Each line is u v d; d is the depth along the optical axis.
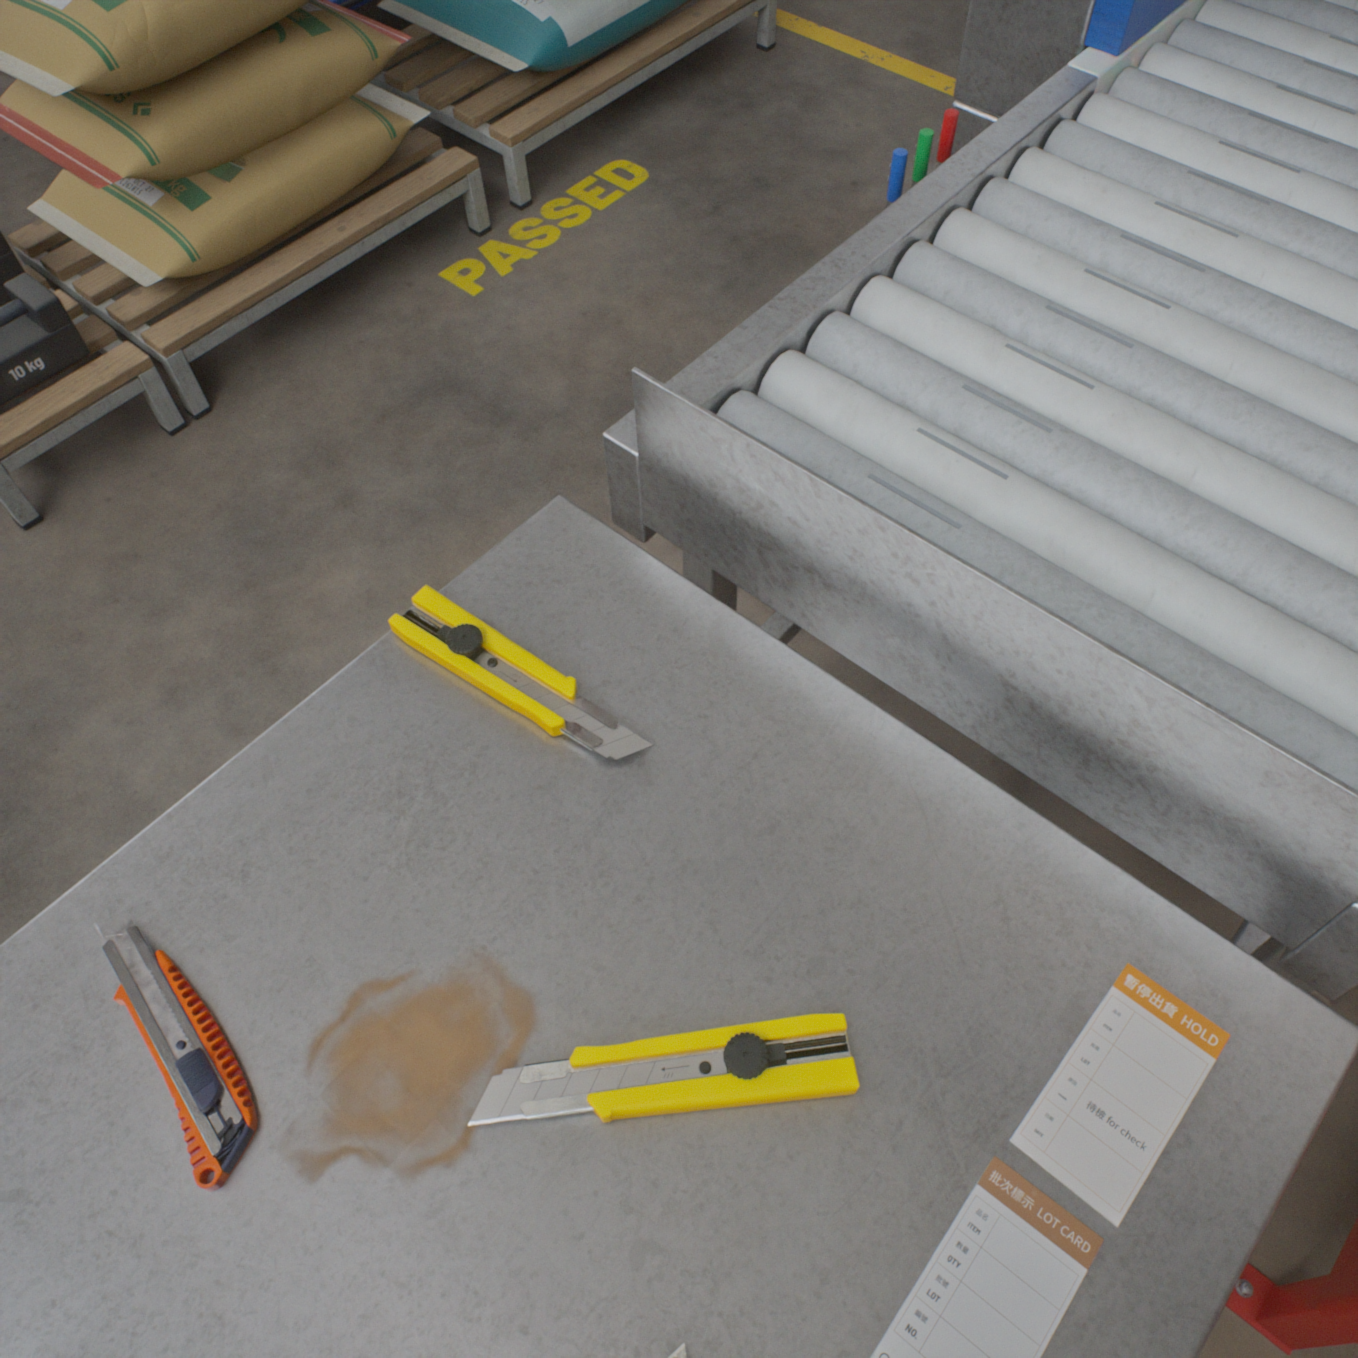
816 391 0.837
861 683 1.545
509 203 2.189
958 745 1.487
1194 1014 0.588
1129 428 0.812
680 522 0.802
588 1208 0.543
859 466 0.790
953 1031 0.587
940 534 0.756
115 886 0.642
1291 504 0.766
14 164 2.296
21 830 1.442
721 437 0.699
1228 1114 0.561
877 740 0.687
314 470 1.793
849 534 0.675
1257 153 0.996
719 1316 0.516
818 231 2.120
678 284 2.039
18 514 1.706
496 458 1.800
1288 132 1.013
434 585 1.656
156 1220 0.543
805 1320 0.515
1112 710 0.617
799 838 0.651
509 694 0.694
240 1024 0.596
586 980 0.606
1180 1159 0.550
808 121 2.332
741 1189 0.546
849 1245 0.532
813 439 0.806
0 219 2.190
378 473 1.787
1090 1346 0.507
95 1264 0.533
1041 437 0.804
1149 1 1.050
